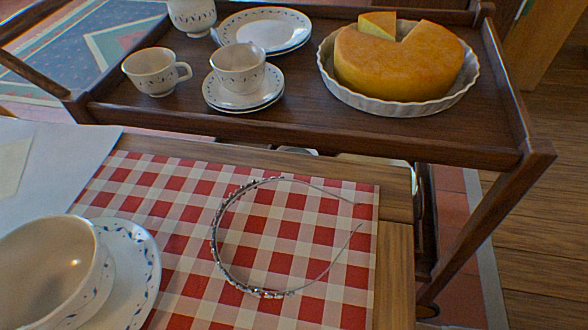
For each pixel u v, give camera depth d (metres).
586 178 1.254
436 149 0.435
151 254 0.279
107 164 0.373
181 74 0.615
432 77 0.484
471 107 0.522
